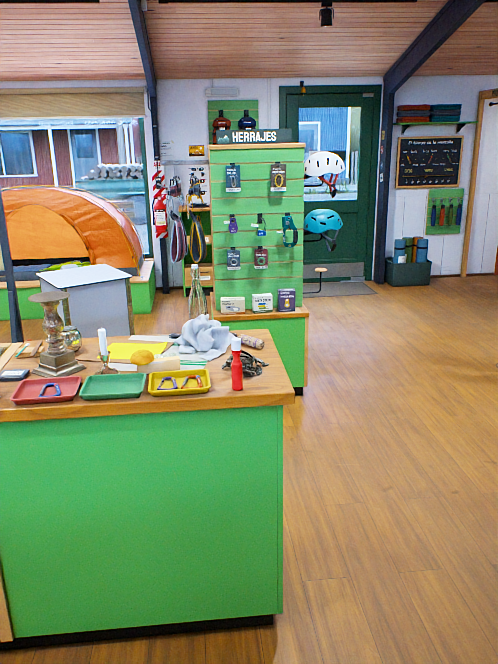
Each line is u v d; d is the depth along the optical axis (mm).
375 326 5043
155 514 1746
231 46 5073
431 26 4745
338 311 5498
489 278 6618
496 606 2034
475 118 6178
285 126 6008
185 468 1705
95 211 5498
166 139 5949
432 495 2666
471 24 4851
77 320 3162
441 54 5457
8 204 5465
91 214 5506
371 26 4805
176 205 6173
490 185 6429
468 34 5044
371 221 6420
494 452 3014
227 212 3411
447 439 3152
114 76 5637
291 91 5903
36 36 4715
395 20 4716
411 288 6262
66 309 3104
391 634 1929
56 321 1750
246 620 1961
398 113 5995
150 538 1772
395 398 3656
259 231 3364
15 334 3345
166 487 1719
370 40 5077
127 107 5789
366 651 1868
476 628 1945
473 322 5091
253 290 3581
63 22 4498
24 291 5377
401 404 3573
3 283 5446
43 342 2084
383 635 1926
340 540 2383
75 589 1807
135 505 1729
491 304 5614
